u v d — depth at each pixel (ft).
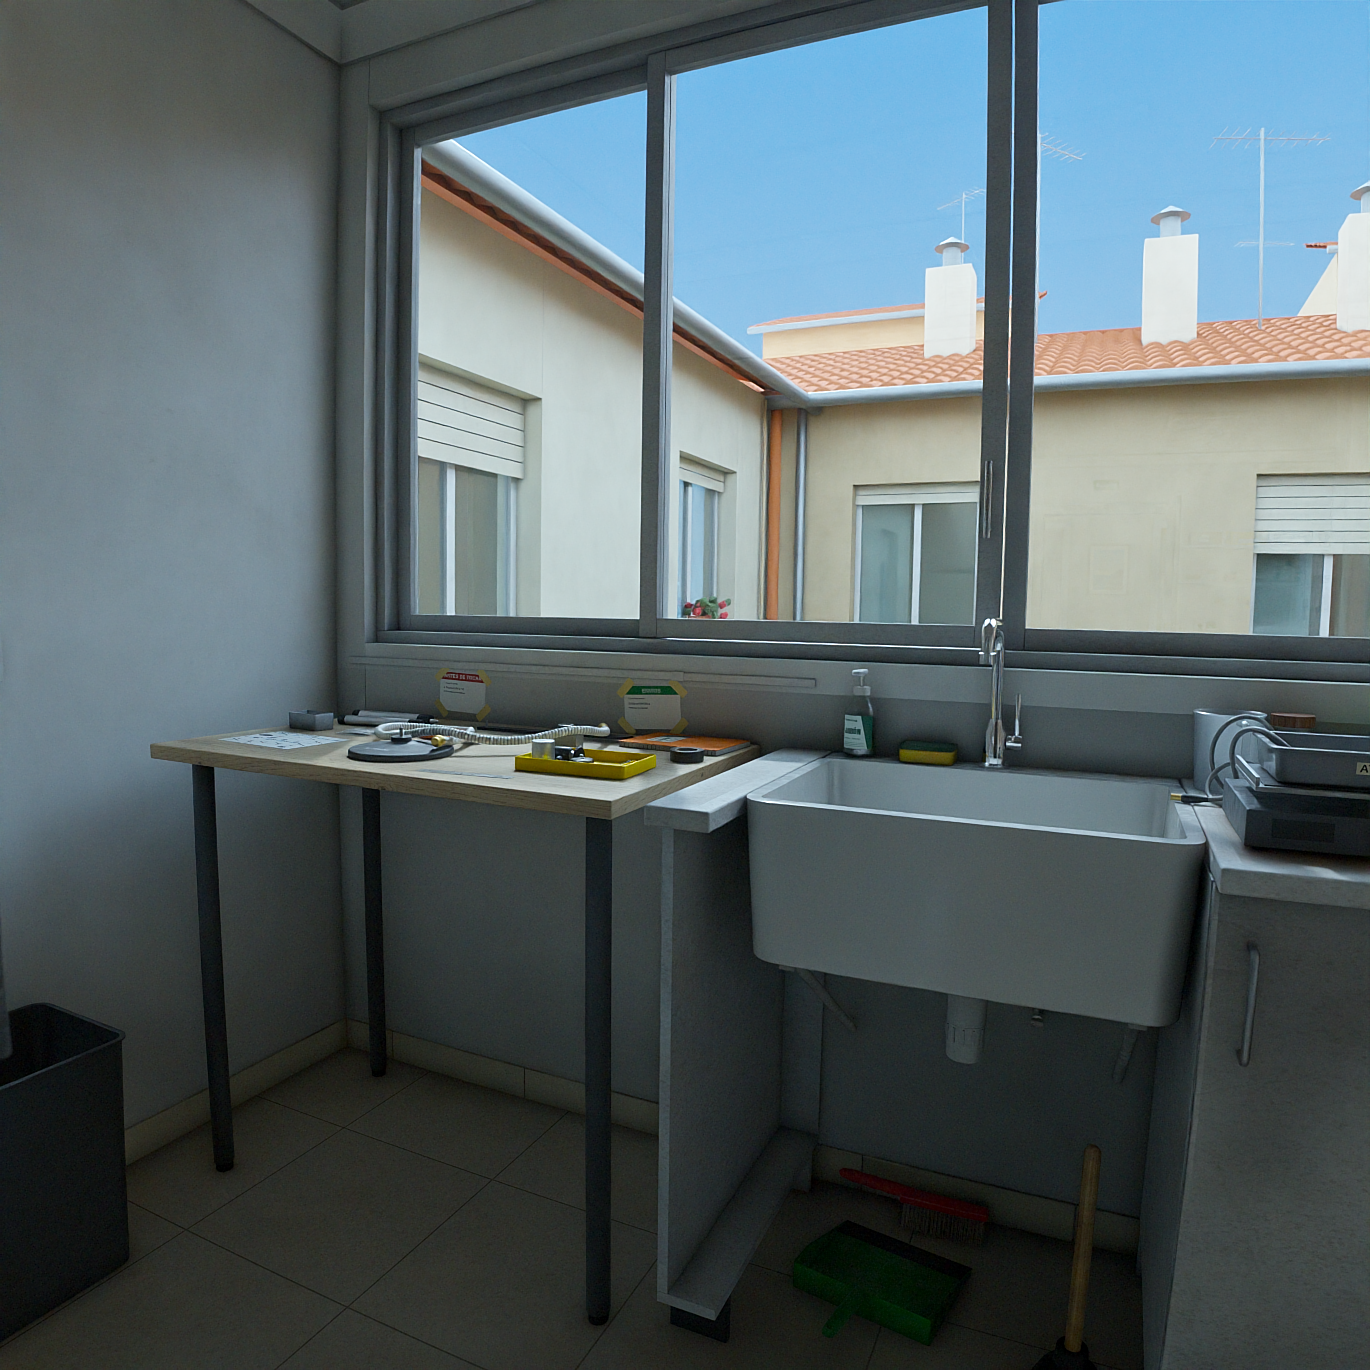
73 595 5.450
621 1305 4.816
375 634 7.428
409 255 7.230
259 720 6.787
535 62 6.420
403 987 7.412
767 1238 5.387
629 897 6.464
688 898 4.486
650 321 6.273
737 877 5.087
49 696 5.345
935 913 3.954
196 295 6.084
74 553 5.440
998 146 5.263
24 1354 4.220
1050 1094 5.357
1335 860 3.260
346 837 7.554
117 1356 4.269
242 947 6.719
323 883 7.437
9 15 4.799
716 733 6.101
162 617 6.014
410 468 7.362
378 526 7.352
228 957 6.607
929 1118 5.674
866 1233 5.416
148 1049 6.022
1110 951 3.669
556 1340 4.554
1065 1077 5.316
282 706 6.979
